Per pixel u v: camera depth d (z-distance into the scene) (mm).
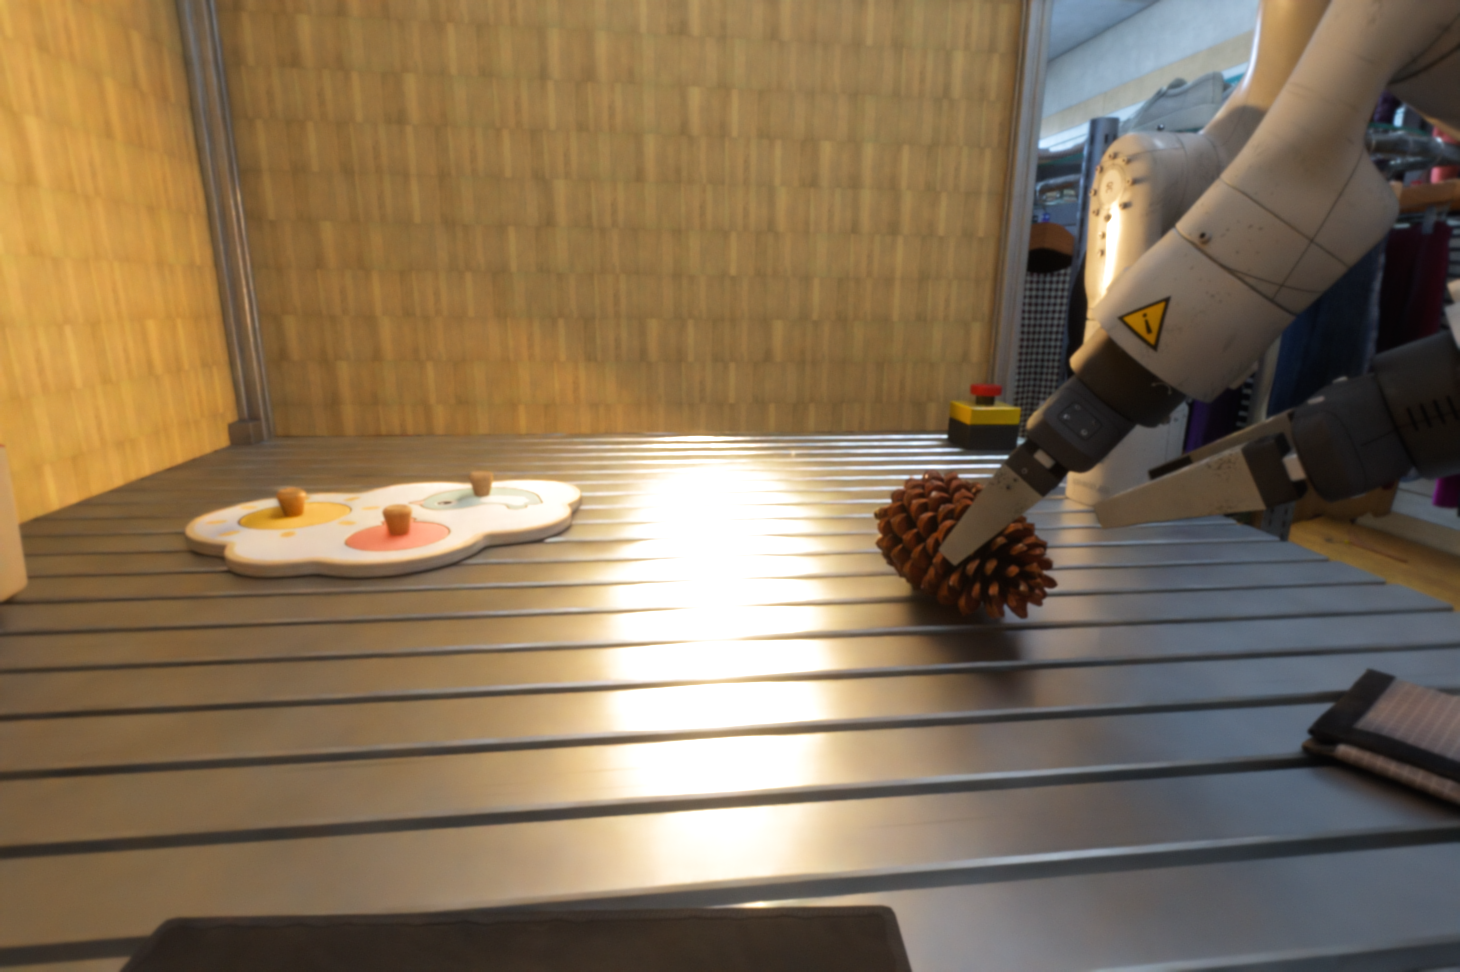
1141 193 645
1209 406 1325
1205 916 246
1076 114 5581
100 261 729
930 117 1014
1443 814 296
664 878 258
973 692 382
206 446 900
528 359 1026
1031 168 1018
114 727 342
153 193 810
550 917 240
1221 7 4227
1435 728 332
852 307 1063
